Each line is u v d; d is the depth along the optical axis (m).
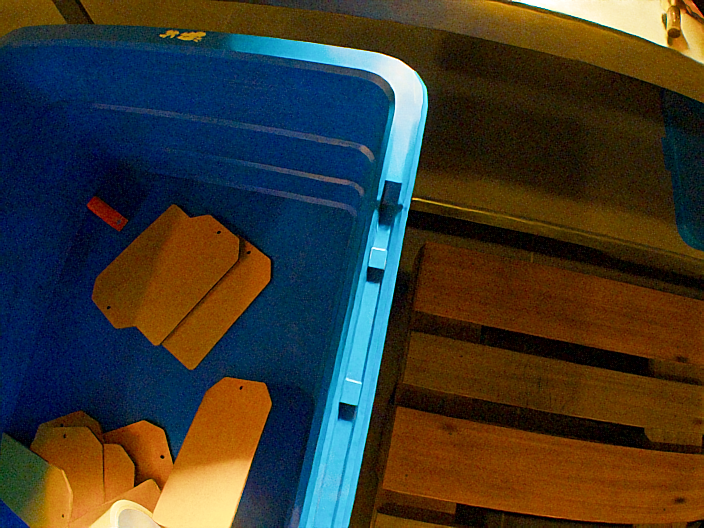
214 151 0.415
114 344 0.409
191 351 0.404
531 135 0.773
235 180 0.458
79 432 0.358
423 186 0.736
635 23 0.323
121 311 0.415
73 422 0.370
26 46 0.300
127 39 0.290
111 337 0.411
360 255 0.246
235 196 0.462
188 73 0.311
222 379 0.396
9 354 0.379
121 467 0.356
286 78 0.297
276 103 0.327
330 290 0.427
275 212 0.456
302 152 0.382
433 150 0.760
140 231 0.449
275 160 0.407
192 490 0.325
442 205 0.730
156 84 0.331
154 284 0.421
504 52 0.841
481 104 0.795
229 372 0.401
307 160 0.394
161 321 0.407
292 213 0.455
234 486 0.317
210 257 0.429
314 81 0.294
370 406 0.219
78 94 0.363
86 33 0.294
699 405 0.661
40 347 0.407
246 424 0.353
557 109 0.794
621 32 0.319
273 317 0.418
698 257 0.694
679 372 0.702
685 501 0.605
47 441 0.352
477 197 0.729
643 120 0.791
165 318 0.408
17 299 0.382
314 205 0.458
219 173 0.450
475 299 0.727
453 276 0.741
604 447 0.644
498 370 0.688
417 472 0.638
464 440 0.653
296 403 0.392
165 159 0.445
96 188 0.467
